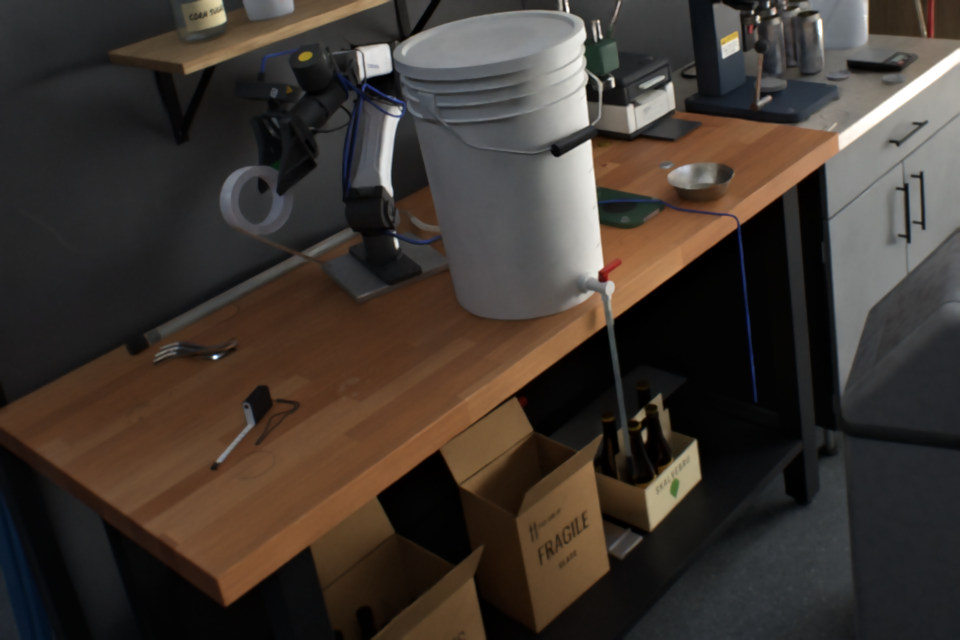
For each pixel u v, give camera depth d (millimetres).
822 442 2861
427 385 1706
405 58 1768
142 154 1983
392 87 2139
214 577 1372
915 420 1854
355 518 2071
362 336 1881
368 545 2069
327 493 1493
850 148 2562
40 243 1869
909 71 2808
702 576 2489
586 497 2185
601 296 1840
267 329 1957
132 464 1628
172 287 2060
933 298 1868
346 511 1508
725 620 2360
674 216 2132
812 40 2864
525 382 1746
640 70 2530
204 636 2207
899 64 2815
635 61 2594
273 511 1474
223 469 1581
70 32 1861
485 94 1697
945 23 3402
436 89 1721
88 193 1919
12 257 1837
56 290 1899
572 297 1853
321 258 2201
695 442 2452
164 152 2014
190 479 1571
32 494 1911
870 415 1886
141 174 1987
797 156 2311
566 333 1805
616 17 2072
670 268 1999
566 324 1813
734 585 2449
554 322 1825
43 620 2207
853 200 2612
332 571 2014
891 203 2758
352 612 2047
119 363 1924
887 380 1849
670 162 2370
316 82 1824
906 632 2020
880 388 1859
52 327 1902
